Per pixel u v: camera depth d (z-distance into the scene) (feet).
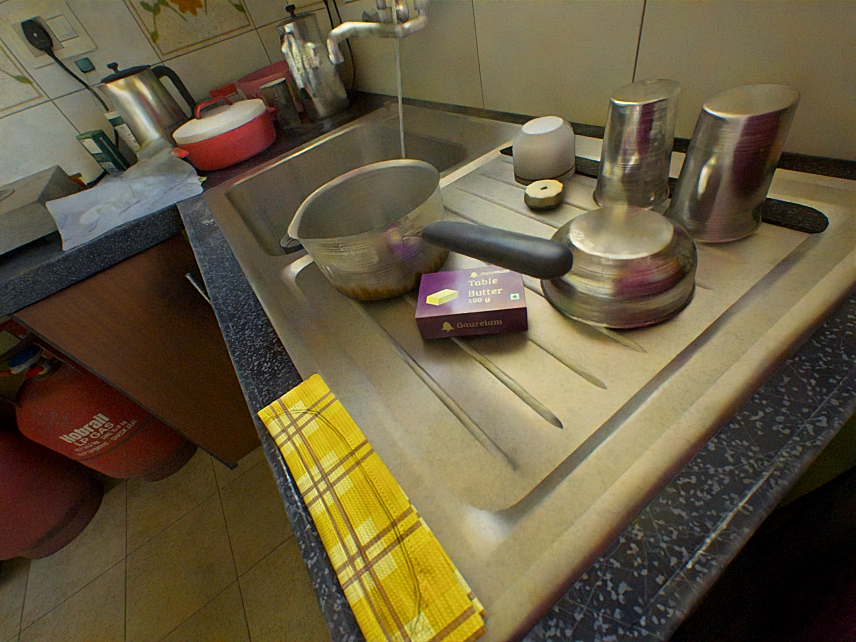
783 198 1.136
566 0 1.597
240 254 1.732
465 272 1.116
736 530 0.611
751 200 1.003
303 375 1.090
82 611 3.461
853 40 1.044
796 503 2.008
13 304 2.322
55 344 2.631
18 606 3.642
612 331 0.955
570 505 0.693
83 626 3.367
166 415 3.301
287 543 3.428
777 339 0.817
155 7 3.338
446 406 0.928
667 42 1.391
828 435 0.675
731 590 1.830
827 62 1.109
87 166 3.590
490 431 0.856
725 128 0.915
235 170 2.754
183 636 3.113
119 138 3.618
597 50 1.604
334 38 1.881
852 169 1.158
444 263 1.313
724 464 0.687
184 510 3.921
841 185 1.105
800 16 1.102
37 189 2.642
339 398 1.002
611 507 0.671
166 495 4.104
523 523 0.691
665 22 1.364
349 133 2.785
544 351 0.974
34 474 3.607
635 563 0.619
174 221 2.578
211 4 3.524
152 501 4.094
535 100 2.002
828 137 1.192
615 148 1.184
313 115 3.179
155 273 2.708
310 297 1.397
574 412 0.839
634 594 0.593
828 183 1.125
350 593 0.678
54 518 3.729
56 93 3.262
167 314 2.893
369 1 2.706
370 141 2.845
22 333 3.457
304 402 0.997
